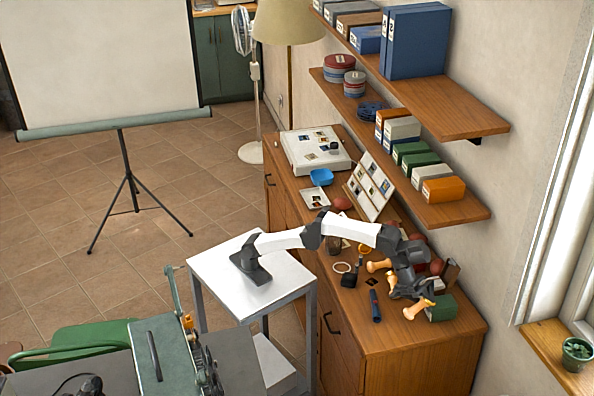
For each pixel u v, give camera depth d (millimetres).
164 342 1440
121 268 3362
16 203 3941
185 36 3070
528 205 1571
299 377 2432
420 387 1979
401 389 1955
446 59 1880
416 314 1912
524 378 1733
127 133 4768
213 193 4000
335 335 2088
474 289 1948
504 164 1652
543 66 1417
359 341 1821
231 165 4310
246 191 4014
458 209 1754
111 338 2323
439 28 1771
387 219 2333
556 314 1682
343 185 2548
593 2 1160
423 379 1956
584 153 1343
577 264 1563
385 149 2055
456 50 1809
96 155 4472
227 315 3035
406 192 1836
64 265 3396
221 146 4555
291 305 3088
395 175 1921
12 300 3157
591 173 1387
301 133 2871
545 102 1431
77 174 4242
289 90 3155
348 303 1960
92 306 3108
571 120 1308
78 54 2978
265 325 2562
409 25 1738
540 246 1517
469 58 1743
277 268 2076
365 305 1951
